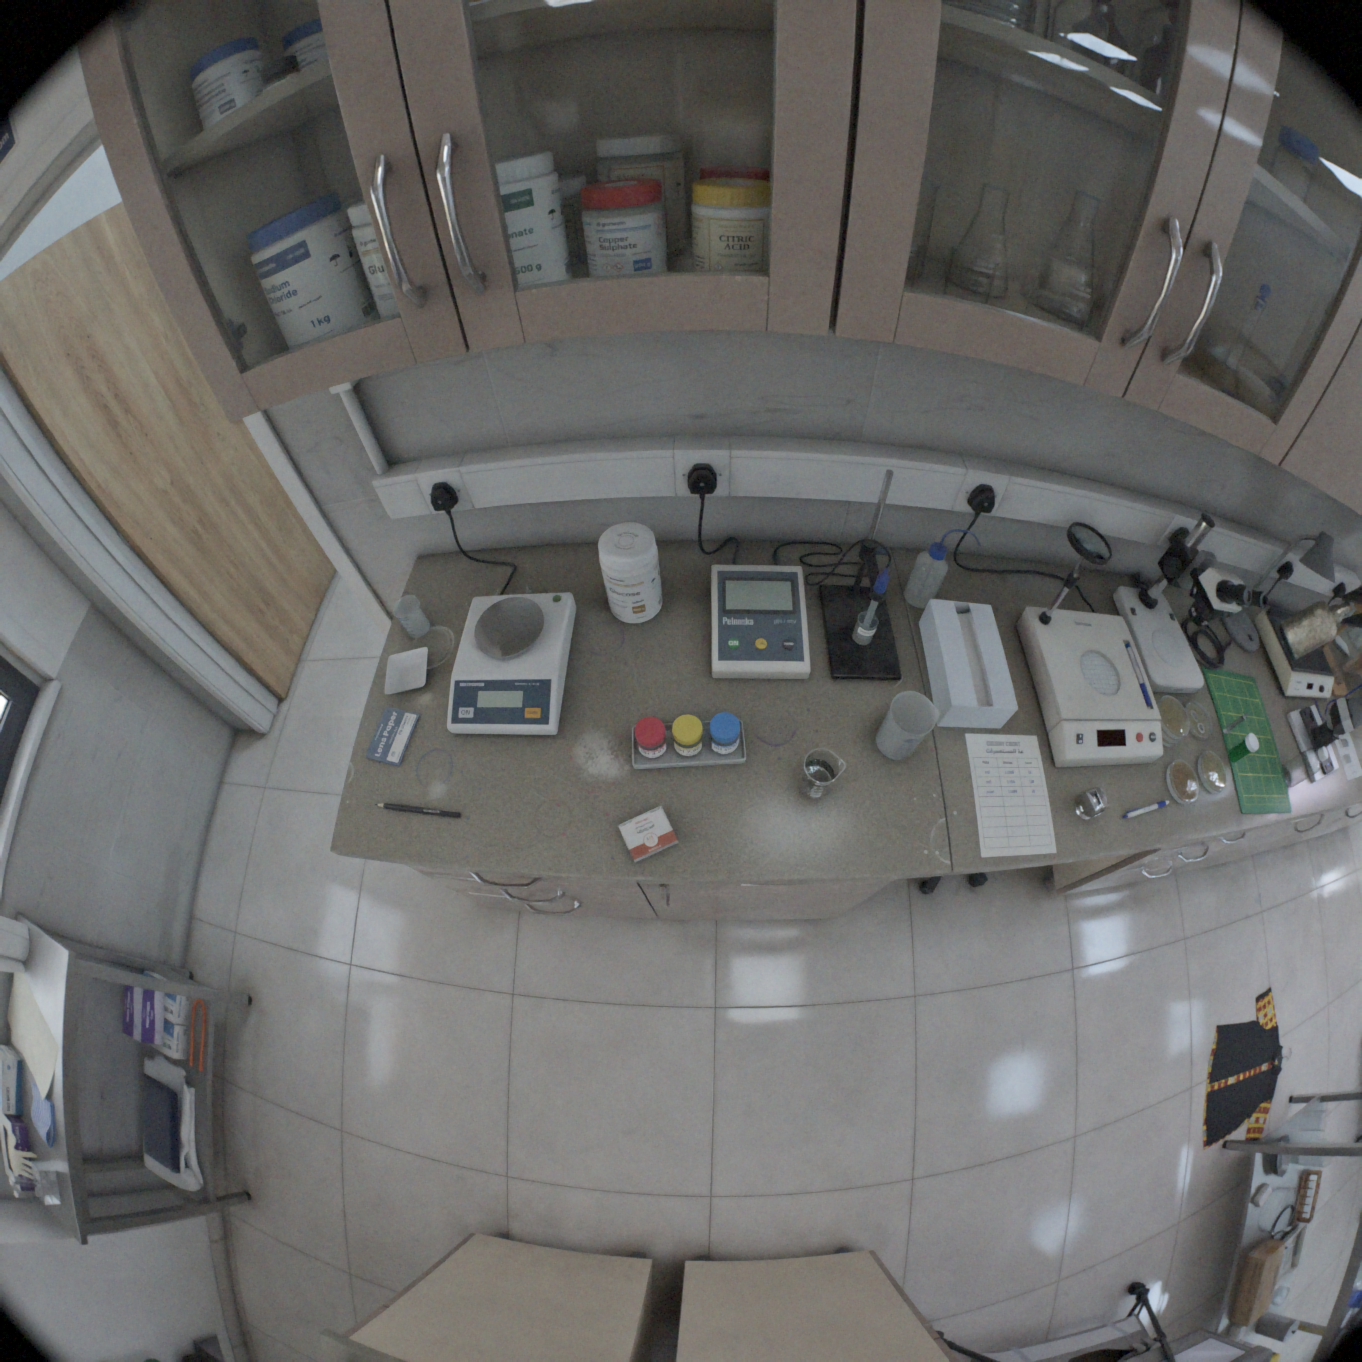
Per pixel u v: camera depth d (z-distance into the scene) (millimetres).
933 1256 1021
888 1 127
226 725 1883
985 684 847
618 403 803
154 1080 989
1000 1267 953
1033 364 395
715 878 776
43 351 515
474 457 862
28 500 663
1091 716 803
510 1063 1393
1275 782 767
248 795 1804
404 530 1034
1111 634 883
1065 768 827
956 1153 1194
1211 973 1321
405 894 1638
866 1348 542
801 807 821
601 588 1027
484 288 359
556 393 781
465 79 189
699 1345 610
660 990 1502
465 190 279
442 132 228
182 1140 914
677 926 1591
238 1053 1319
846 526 1028
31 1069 496
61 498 784
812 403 790
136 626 1244
